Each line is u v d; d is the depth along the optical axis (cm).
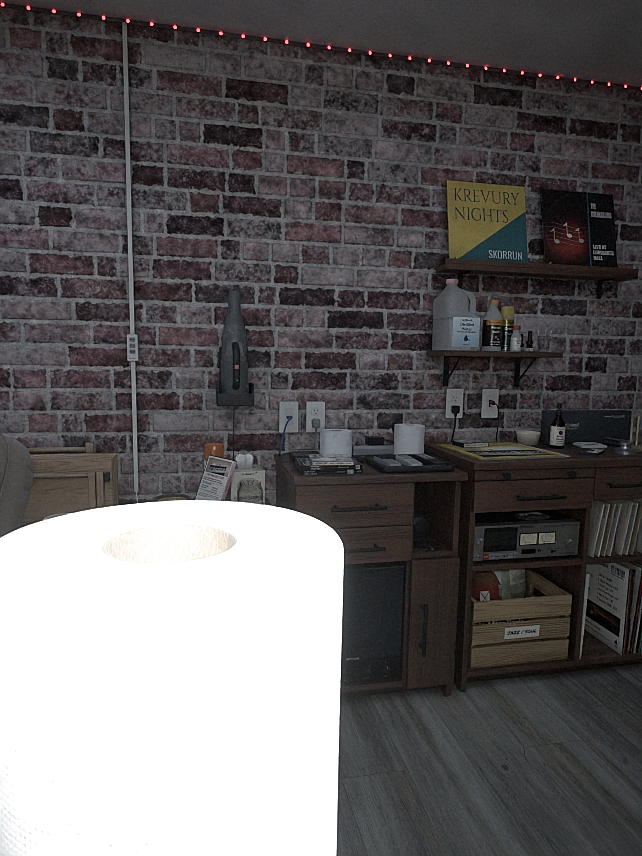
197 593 14.4
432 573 179.3
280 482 197.1
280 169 198.1
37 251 186.4
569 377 231.7
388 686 183.4
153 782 13.7
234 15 179.4
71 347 192.2
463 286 217.3
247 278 200.6
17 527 143.9
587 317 230.5
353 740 165.4
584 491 188.0
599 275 218.3
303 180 200.2
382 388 215.9
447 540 185.5
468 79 208.1
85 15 179.6
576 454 197.2
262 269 201.3
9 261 184.6
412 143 207.0
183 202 193.1
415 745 163.7
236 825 14.5
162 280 195.4
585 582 196.5
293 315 205.5
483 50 197.2
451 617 182.7
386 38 190.8
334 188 202.7
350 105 200.3
